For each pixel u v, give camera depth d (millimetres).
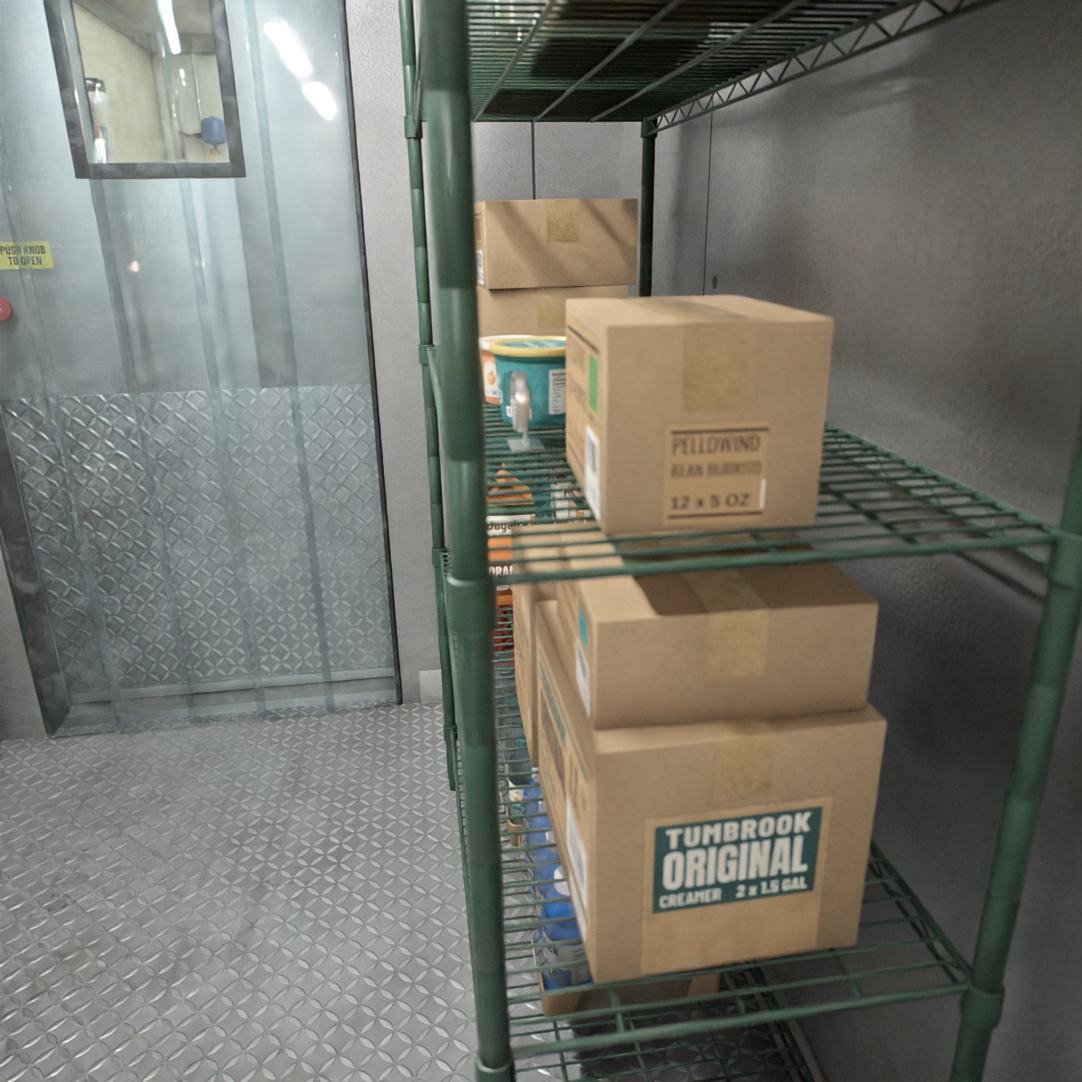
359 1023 1420
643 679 698
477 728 579
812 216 1084
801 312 631
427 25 441
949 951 794
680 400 597
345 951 1562
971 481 805
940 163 820
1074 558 605
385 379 2072
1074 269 664
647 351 583
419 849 1816
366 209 1941
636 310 667
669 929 753
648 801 704
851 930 791
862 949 795
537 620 951
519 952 1553
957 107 789
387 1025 1416
